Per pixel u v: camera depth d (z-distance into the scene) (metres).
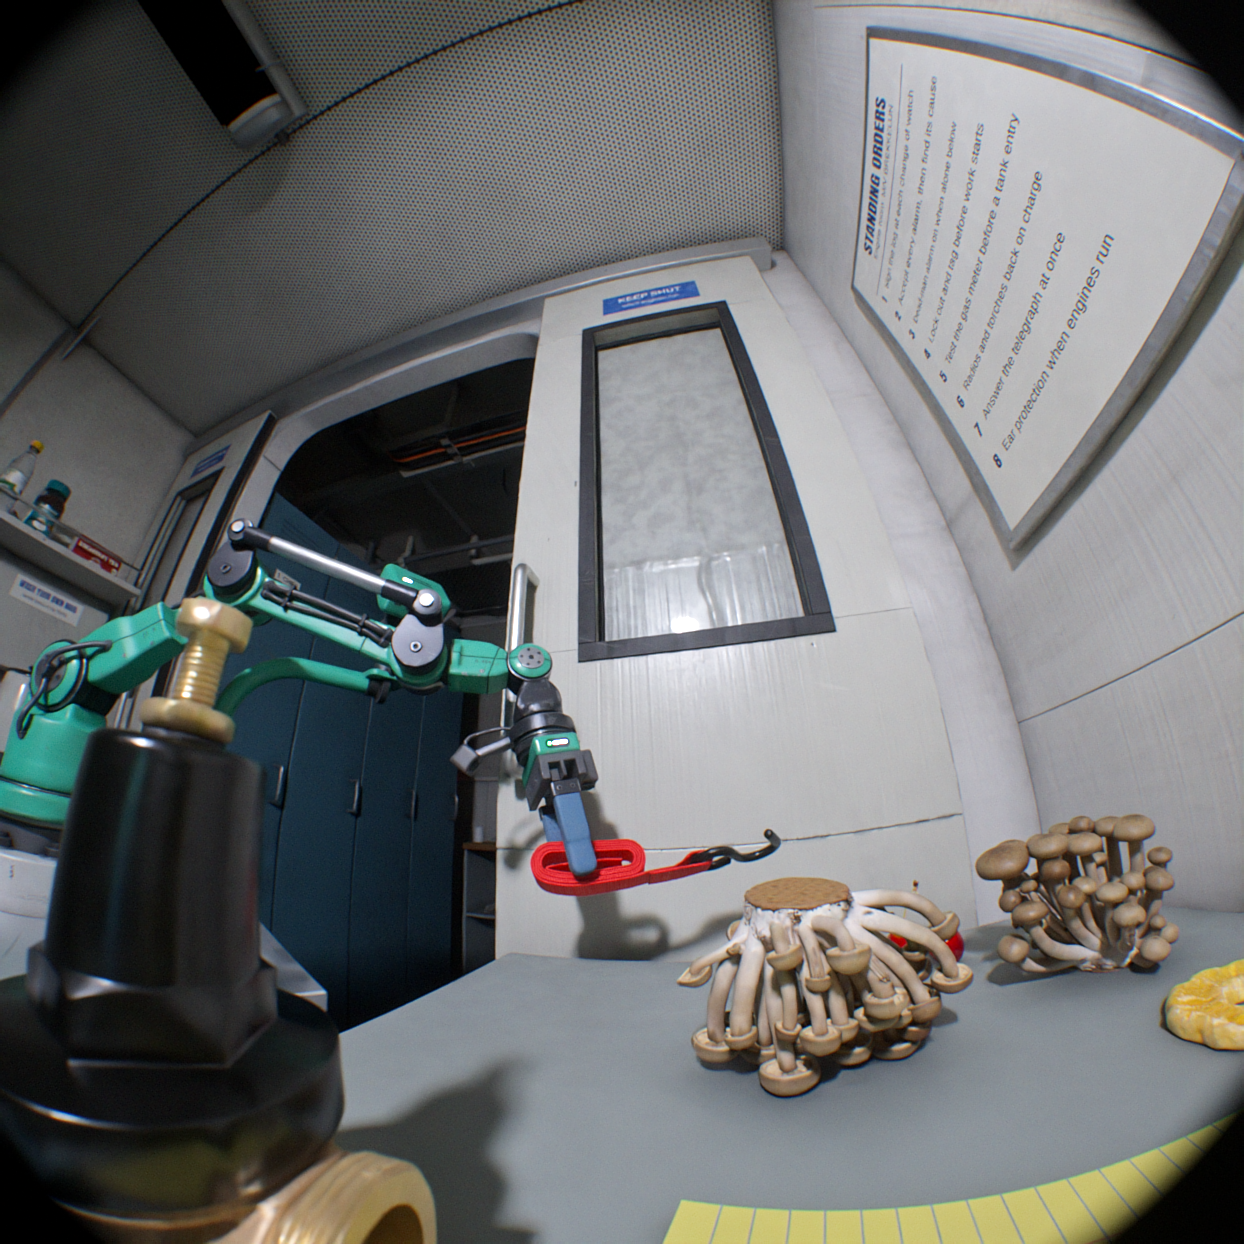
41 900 0.175
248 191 0.648
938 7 0.173
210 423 1.227
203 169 0.569
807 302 0.775
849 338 0.690
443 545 2.269
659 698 0.474
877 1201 0.063
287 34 0.389
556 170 0.733
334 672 0.511
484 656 0.399
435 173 0.712
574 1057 0.178
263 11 0.334
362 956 1.170
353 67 0.484
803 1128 0.106
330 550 1.385
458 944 2.284
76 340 0.763
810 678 0.441
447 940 1.609
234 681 0.428
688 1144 0.107
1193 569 0.172
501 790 0.472
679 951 0.362
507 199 0.783
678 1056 0.176
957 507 0.480
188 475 1.136
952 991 0.137
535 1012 0.235
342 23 0.403
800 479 0.545
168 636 0.318
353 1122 0.106
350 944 1.140
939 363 0.428
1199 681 0.171
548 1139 0.112
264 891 0.920
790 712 0.432
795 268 0.841
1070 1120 0.061
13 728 0.215
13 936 0.128
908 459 0.569
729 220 0.831
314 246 0.807
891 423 0.602
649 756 0.450
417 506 1.976
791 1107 0.121
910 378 0.524
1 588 0.609
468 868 1.891
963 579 0.480
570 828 0.300
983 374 0.355
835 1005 0.138
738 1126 0.115
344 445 1.600
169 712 0.067
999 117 0.191
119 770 0.053
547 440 0.691
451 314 0.996
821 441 0.562
